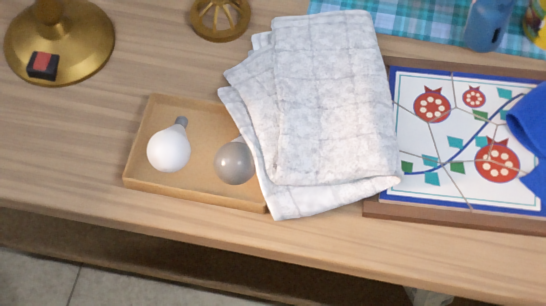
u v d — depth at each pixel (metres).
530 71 1.037
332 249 0.945
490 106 1.011
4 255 1.879
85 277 1.854
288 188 0.955
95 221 0.981
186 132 1.011
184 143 0.962
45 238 1.678
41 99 1.037
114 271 1.860
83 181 0.986
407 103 1.014
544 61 1.059
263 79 1.017
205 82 1.047
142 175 0.985
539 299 0.918
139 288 1.842
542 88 0.998
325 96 0.995
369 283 1.630
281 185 0.955
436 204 0.953
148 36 1.080
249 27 1.085
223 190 0.976
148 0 1.106
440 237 0.951
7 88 1.045
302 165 0.941
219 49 1.070
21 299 1.832
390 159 0.943
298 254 0.944
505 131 0.995
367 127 0.959
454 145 0.987
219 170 0.951
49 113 1.028
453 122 1.001
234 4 1.063
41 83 1.041
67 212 0.976
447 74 1.032
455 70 1.039
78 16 1.063
